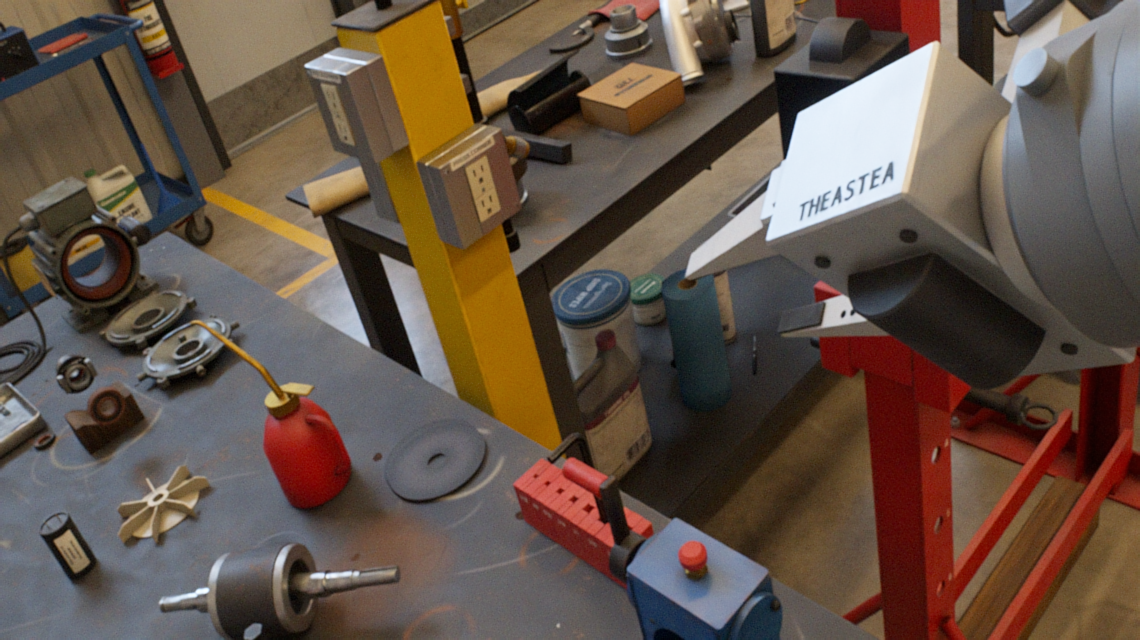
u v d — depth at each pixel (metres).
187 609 1.022
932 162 0.311
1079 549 1.908
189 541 1.177
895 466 1.337
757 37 1.912
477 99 1.291
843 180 0.335
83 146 4.489
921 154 0.309
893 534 1.410
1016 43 3.824
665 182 1.741
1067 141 0.272
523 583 0.990
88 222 1.668
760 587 0.743
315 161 4.725
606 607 0.939
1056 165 0.276
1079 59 0.272
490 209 1.228
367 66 1.120
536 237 1.570
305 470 1.140
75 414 1.397
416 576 1.035
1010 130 0.292
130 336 1.609
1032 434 2.184
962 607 1.900
